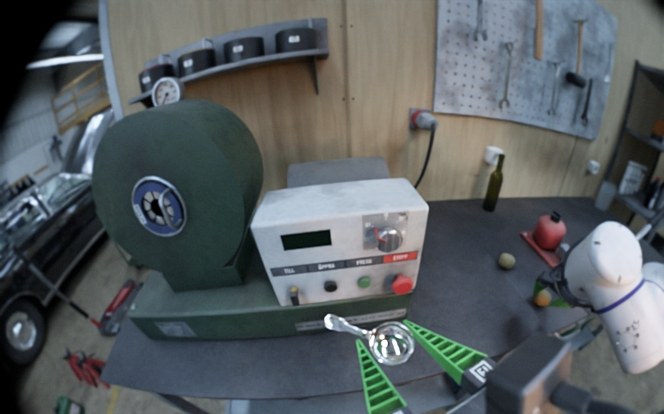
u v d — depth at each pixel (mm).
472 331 503
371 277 422
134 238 338
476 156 896
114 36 315
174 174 294
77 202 1620
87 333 1217
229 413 885
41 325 943
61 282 1343
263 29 490
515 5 479
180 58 402
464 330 507
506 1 472
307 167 515
